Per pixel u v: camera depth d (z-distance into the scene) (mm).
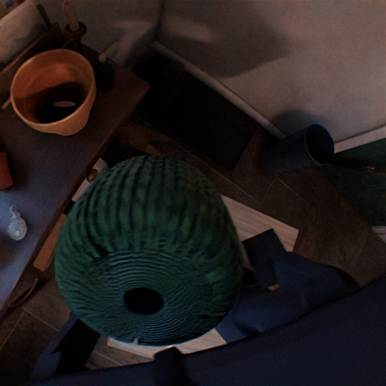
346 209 1593
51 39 386
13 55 359
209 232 70
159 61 1335
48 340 1042
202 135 1354
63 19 531
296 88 1041
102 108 455
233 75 1219
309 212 1498
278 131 1413
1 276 375
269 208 1422
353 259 1580
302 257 78
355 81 799
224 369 50
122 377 57
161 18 1074
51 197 417
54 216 417
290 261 79
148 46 958
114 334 80
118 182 77
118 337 81
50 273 942
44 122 389
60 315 1077
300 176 1503
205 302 75
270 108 1290
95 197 73
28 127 414
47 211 413
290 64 935
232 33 955
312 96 1020
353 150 1143
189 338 83
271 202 1429
